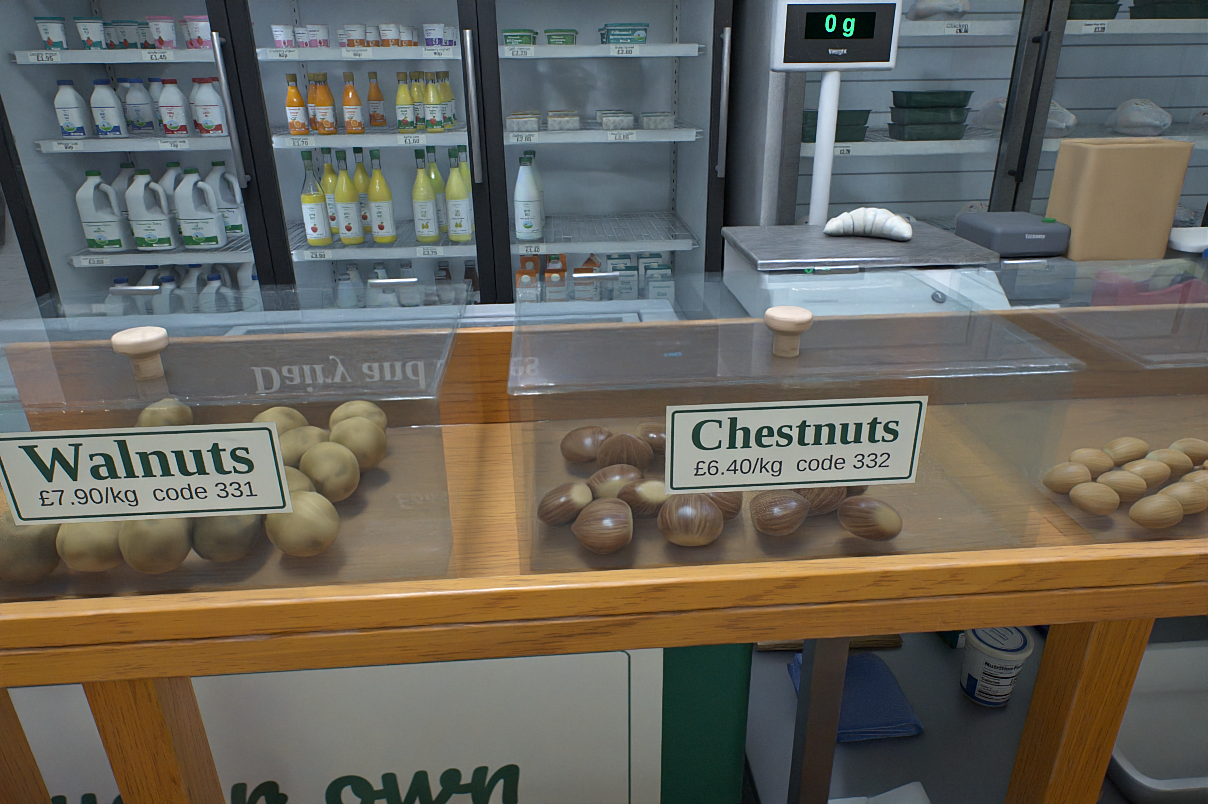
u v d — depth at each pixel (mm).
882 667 1266
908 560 380
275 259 2417
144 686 581
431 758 816
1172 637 1365
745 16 2517
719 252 2512
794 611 379
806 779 883
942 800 1070
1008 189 2412
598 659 781
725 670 800
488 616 367
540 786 843
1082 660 644
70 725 765
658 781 853
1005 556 382
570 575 372
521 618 369
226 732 782
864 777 1106
